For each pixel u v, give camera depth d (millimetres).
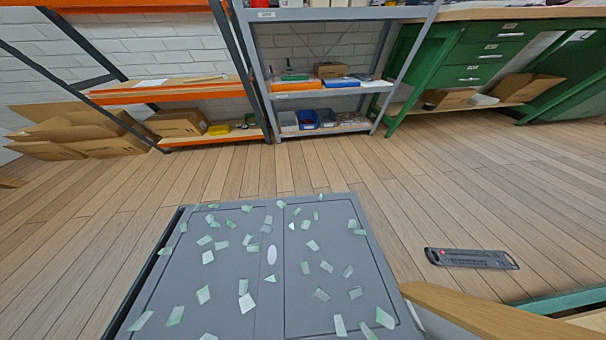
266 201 408
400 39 969
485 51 758
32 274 612
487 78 903
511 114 1553
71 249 681
